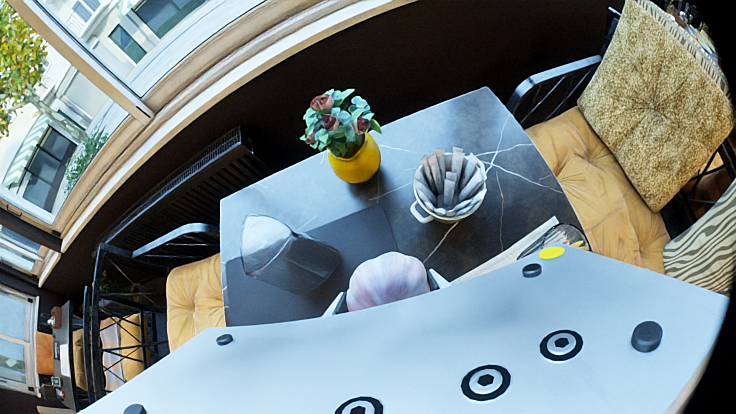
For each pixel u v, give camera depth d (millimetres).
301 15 649
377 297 136
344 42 698
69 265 1209
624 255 348
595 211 443
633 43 232
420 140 492
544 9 625
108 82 574
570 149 551
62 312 970
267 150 998
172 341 802
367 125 363
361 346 52
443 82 923
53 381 644
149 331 1086
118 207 964
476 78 935
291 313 437
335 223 484
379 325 59
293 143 1008
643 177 321
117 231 926
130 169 787
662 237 269
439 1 615
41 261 1136
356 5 624
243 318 469
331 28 618
